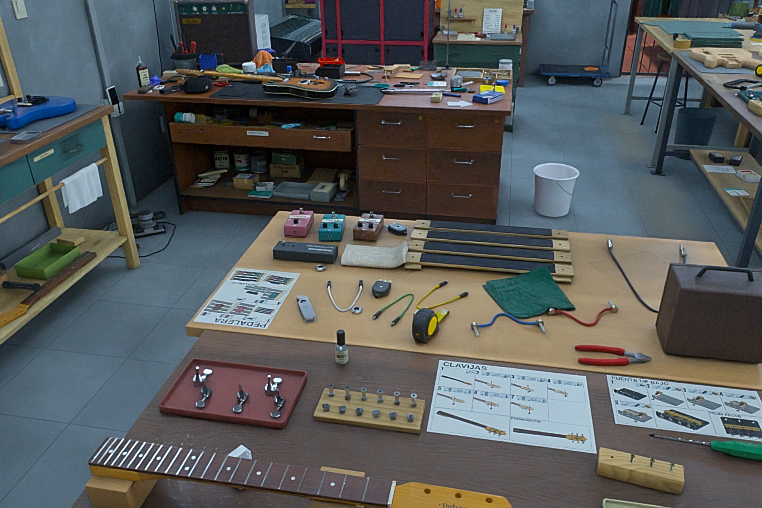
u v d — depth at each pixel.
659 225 3.803
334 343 1.387
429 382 1.263
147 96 3.673
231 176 4.218
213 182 4.060
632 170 4.613
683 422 1.156
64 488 2.103
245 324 1.449
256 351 1.360
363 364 1.316
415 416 1.161
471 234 1.794
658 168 4.518
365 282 1.609
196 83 3.675
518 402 1.208
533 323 1.423
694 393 1.225
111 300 3.130
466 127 3.405
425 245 1.738
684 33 4.486
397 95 3.615
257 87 3.809
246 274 1.651
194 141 3.738
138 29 4.051
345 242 1.807
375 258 1.682
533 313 1.468
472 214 3.637
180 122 3.728
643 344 1.366
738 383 1.250
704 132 4.659
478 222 3.730
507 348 1.359
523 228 1.824
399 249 1.703
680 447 1.103
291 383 1.260
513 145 5.139
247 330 1.429
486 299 1.532
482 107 3.371
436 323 1.392
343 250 1.764
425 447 1.110
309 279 1.626
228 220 3.937
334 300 1.536
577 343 1.372
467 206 3.620
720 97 3.179
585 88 6.762
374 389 1.247
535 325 1.433
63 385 2.566
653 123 5.623
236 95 3.634
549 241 1.750
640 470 1.021
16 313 2.649
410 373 1.289
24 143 2.533
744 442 1.080
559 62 7.216
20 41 3.084
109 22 3.753
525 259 1.673
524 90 6.718
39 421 2.384
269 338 1.401
